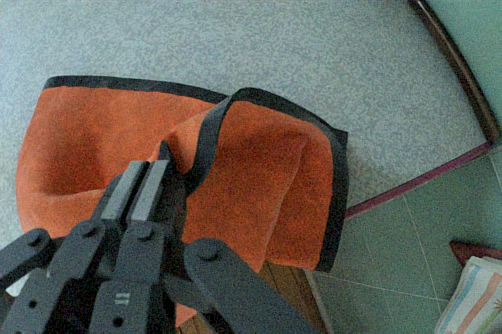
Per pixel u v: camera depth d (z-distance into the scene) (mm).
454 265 276
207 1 187
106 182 150
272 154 148
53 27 171
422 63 197
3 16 170
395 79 189
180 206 102
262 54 181
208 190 143
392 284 427
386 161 173
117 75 167
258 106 140
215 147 119
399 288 409
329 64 185
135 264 69
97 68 167
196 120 125
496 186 200
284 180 142
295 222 154
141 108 156
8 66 161
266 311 60
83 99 154
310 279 901
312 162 161
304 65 182
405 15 208
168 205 97
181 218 104
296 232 153
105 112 156
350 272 586
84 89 156
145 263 70
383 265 442
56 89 150
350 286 607
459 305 239
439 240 295
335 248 149
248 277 68
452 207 263
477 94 183
